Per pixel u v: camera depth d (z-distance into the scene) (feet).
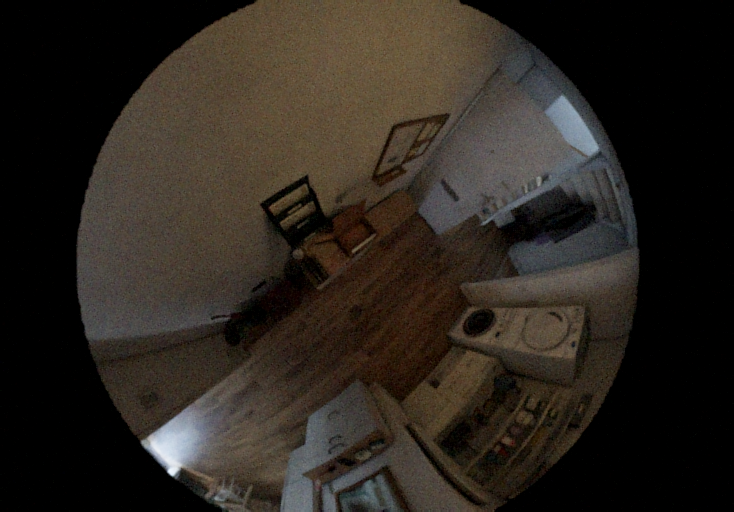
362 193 4.440
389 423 3.818
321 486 2.281
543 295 3.933
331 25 0.479
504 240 9.698
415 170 5.865
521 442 1.925
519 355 3.616
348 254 4.248
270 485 3.697
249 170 1.446
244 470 3.720
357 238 4.543
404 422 3.721
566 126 2.789
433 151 5.108
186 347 3.035
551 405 1.873
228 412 4.717
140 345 1.397
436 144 4.616
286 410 5.378
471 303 7.849
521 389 3.604
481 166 4.252
